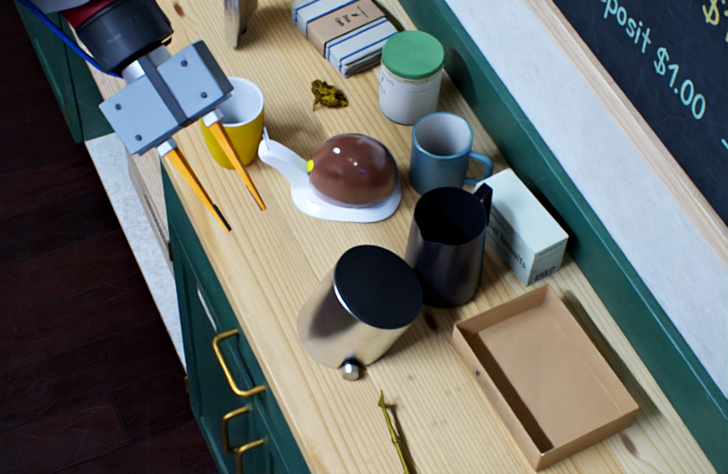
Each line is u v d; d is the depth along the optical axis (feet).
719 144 4.395
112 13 4.217
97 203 9.620
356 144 5.615
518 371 5.362
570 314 5.368
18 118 10.082
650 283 5.240
